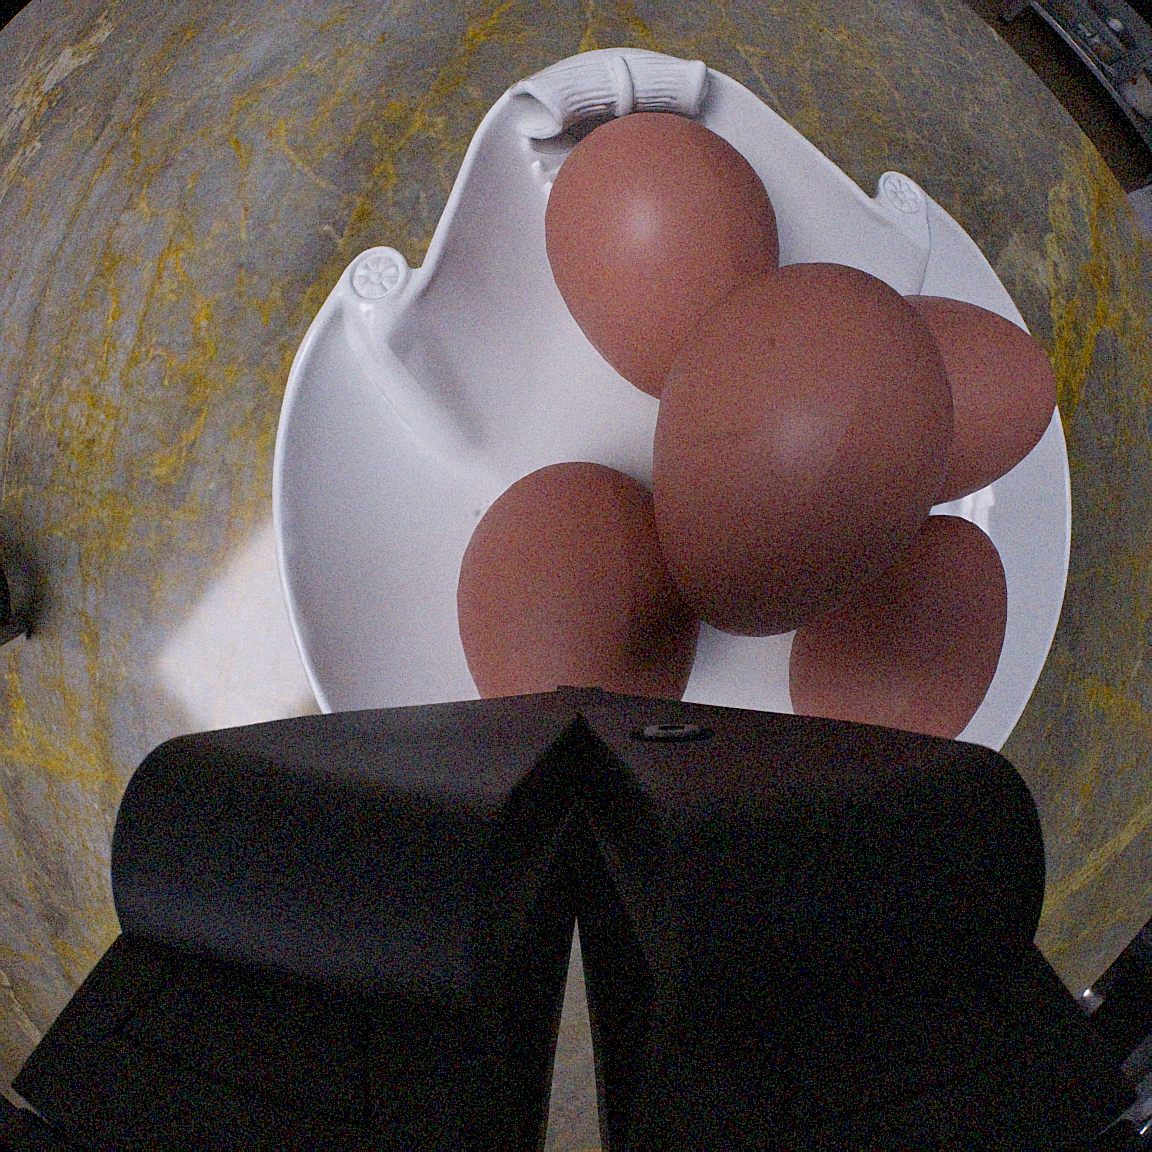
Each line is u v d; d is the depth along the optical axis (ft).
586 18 0.502
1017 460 0.393
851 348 0.258
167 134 0.488
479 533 0.427
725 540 0.311
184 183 0.506
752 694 0.592
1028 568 0.510
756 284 0.300
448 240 0.408
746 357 0.281
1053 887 0.716
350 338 0.436
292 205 0.525
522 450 0.546
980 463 0.387
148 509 0.564
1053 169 0.545
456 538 0.551
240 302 0.538
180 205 0.511
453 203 0.397
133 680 0.589
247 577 0.581
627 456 0.555
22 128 0.437
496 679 0.397
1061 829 0.695
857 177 0.548
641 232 0.347
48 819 0.610
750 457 0.286
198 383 0.548
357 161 0.522
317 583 0.465
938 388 0.270
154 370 0.541
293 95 0.498
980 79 0.519
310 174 0.520
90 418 0.542
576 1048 0.693
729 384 0.288
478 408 0.514
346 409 0.468
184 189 0.507
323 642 0.465
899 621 0.405
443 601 0.549
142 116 0.476
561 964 0.165
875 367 0.257
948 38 0.506
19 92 0.411
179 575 0.576
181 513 0.567
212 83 0.480
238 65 0.479
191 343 0.541
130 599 0.576
